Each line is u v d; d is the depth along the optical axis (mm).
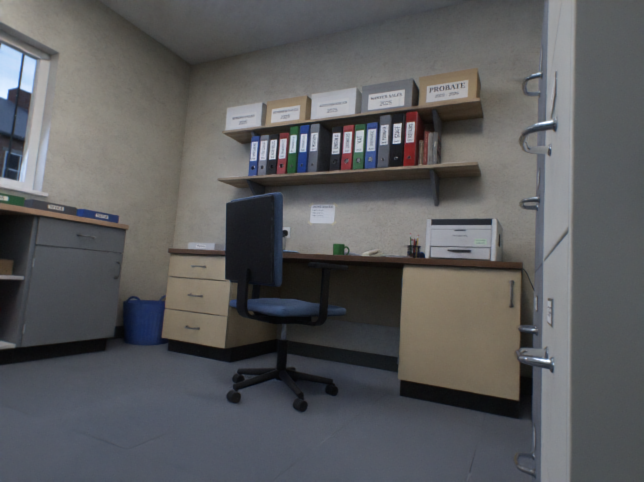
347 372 2617
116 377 2138
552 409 523
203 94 3847
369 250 2929
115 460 1234
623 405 338
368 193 2984
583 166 371
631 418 335
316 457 1345
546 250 699
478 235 2136
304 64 3373
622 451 335
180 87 3836
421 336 2077
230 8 3074
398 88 2701
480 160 2662
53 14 2800
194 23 3292
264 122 3225
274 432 1534
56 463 1195
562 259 436
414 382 2133
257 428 1562
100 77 3113
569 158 393
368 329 2863
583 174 370
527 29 2630
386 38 3068
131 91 3359
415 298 2113
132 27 3359
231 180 3261
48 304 2380
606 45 374
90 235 2601
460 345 1990
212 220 3616
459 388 1969
